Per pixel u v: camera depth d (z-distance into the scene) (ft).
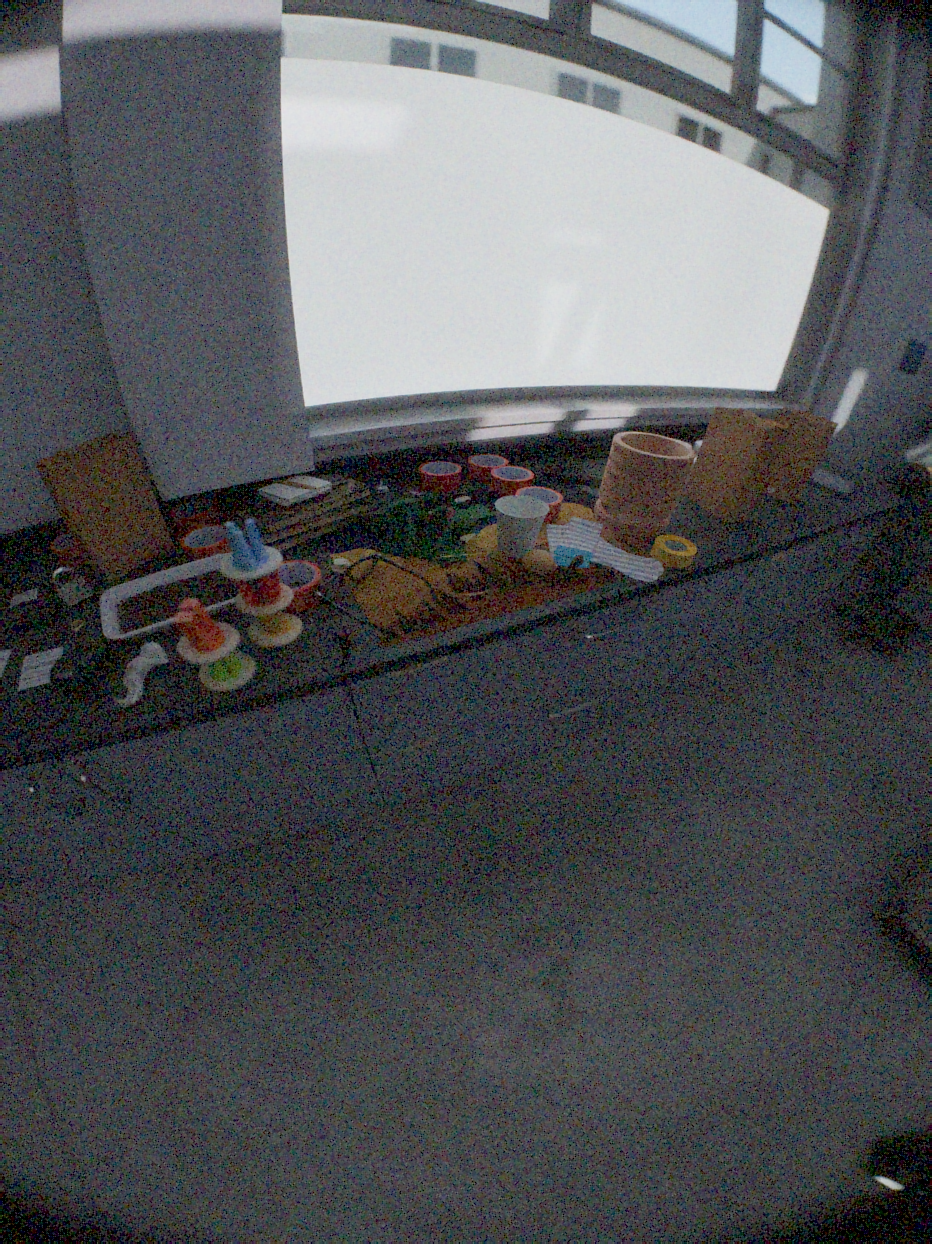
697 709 5.238
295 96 1.516
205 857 3.696
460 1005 2.737
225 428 2.507
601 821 4.150
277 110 1.212
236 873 3.605
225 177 1.426
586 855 3.866
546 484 3.616
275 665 2.096
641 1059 2.232
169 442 2.414
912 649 6.005
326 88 1.521
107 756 1.949
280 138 1.347
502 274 3.071
